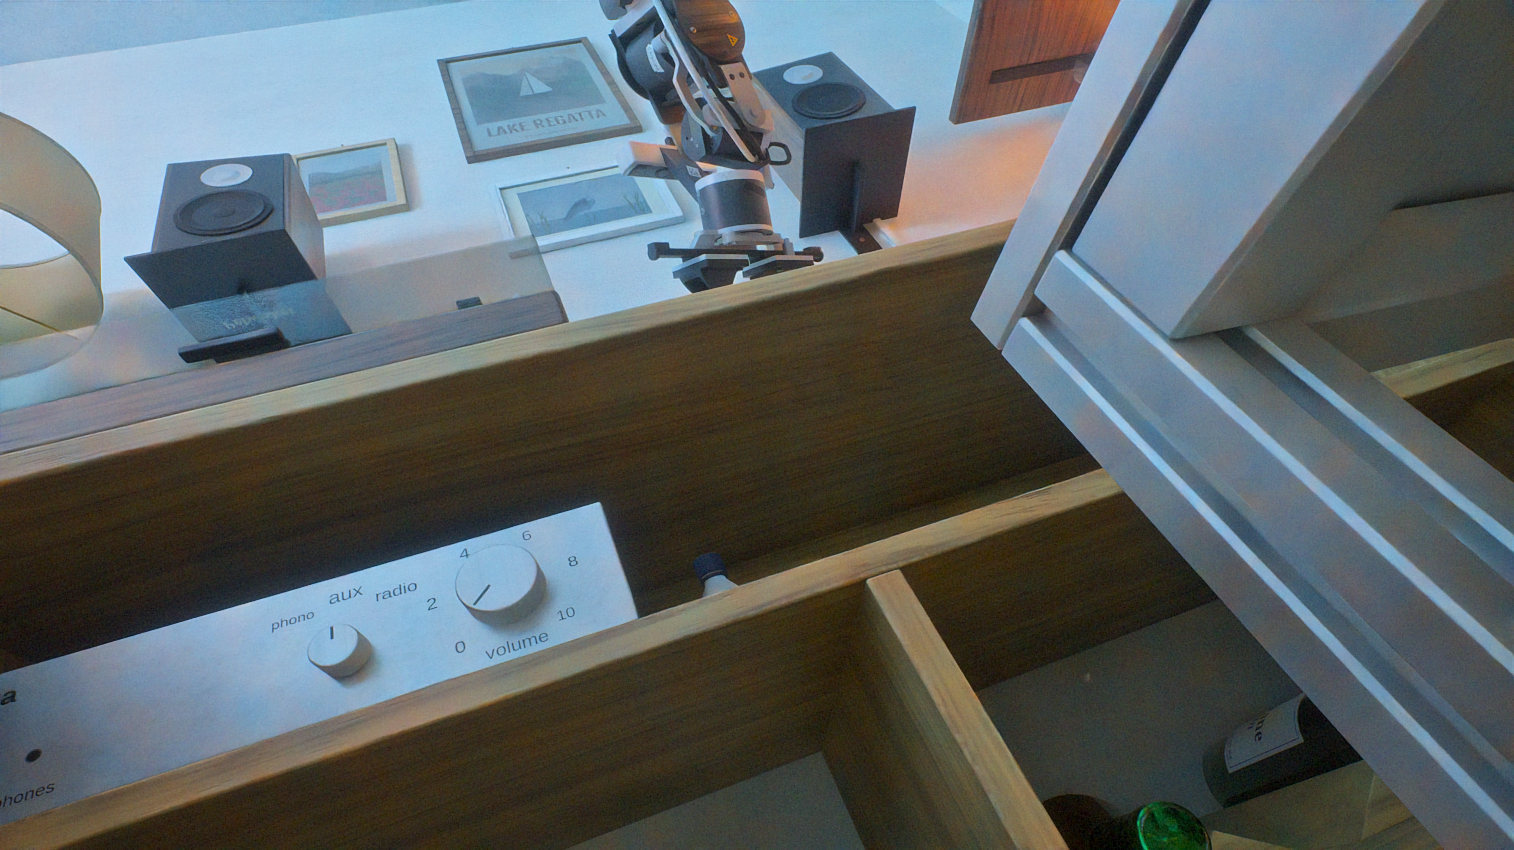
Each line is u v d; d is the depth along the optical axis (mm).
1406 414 155
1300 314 179
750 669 438
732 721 511
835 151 1123
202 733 370
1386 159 136
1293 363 163
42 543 461
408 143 1453
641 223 1248
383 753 349
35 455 430
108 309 1142
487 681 354
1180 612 771
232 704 379
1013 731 704
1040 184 185
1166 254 159
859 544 837
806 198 1174
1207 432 157
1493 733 121
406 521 567
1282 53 129
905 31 1766
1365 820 405
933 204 1304
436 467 531
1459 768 128
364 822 414
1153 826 339
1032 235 191
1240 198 142
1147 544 523
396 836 454
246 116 1529
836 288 529
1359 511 135
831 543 838
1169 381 163
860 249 1208
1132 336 169
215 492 477
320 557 565
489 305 546
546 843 602
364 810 399
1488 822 124
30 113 1545
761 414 617
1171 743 696
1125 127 161
